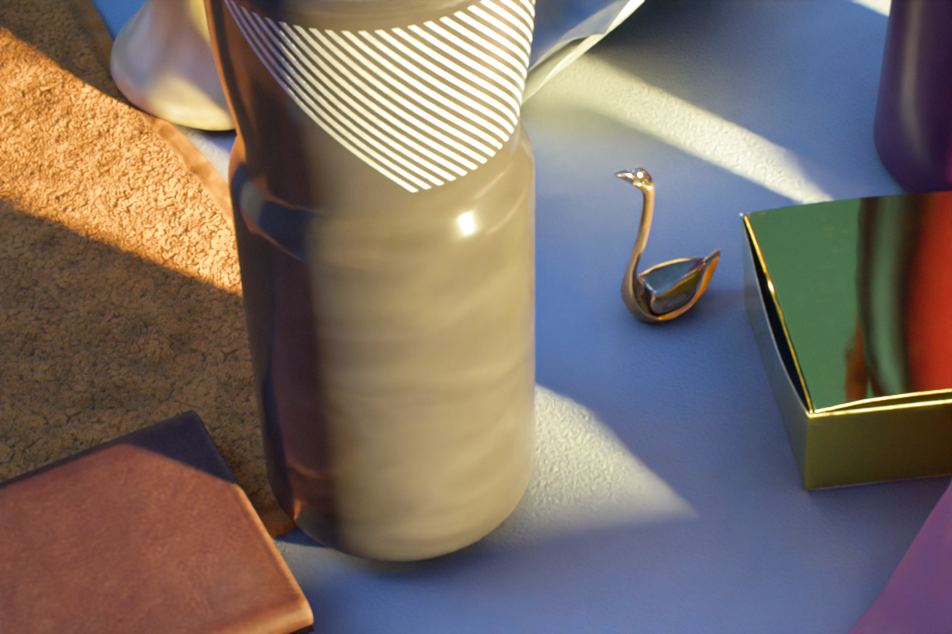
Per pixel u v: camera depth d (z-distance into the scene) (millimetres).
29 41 719
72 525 536
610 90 696
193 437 557
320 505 532
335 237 466
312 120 441
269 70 436
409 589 544
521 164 483
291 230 470
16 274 632
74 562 527
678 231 643
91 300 622
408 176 453
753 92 693
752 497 563
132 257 636
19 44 718
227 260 634
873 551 548
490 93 448
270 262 480
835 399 538
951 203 594
